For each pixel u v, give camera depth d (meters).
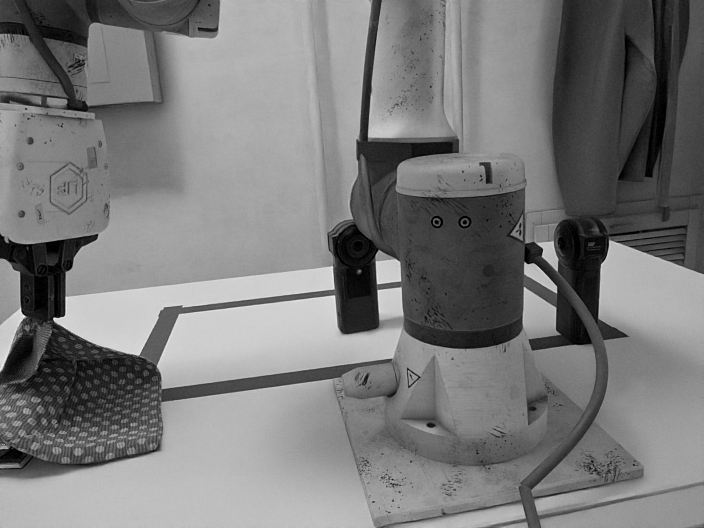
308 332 0.646
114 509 0.371
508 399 0.376
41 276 0.439
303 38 1.051
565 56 1.187
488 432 0.371
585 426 0.338
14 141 0.386
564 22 1.146
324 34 1.107
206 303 0.771
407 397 0.396
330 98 1.140
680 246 1.361
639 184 1.317
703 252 1.398
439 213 0.355
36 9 0.387
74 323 0.729
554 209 1.293
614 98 1.139
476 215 0.350
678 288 0.698
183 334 0.667
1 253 0.410
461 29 1.152
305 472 0.397
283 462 0.410
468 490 0.353
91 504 0.378
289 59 1.107
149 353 0.618
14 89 0.396
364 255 0.607
